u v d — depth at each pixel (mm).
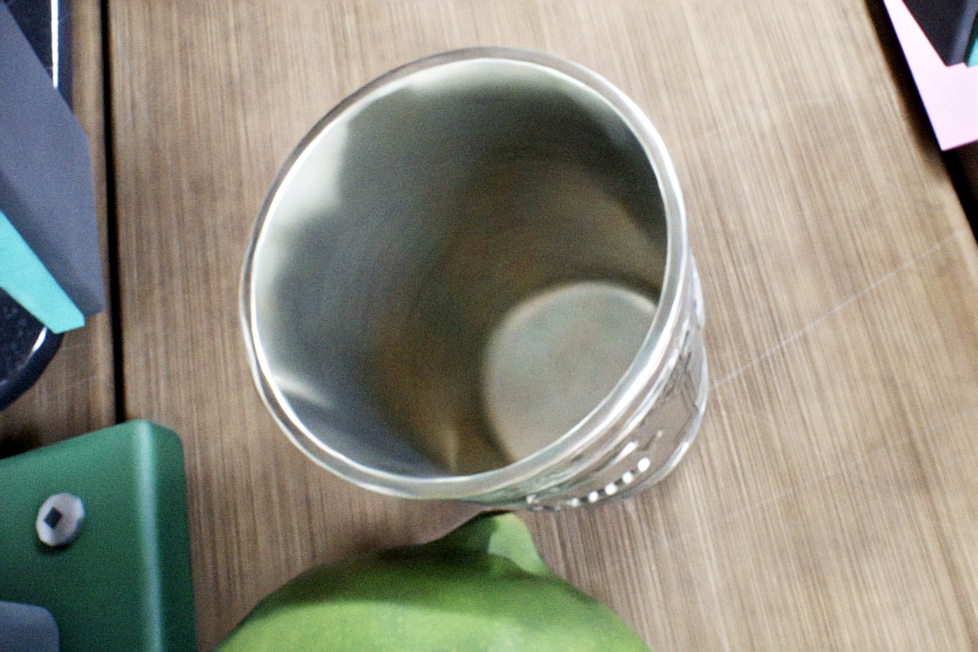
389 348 152
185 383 193
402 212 149
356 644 113
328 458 119
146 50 222
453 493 114
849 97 178
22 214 90
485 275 167
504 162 149
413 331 158
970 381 158
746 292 172
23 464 181
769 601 155
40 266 95
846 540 155
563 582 131
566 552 165
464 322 168
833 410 162
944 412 158
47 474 179
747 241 174
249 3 219
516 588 122
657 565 161
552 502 134
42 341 183
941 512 153
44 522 174
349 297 145
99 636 167
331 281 142
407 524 173
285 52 212
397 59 204
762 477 161
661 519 163
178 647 168
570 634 117
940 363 160
